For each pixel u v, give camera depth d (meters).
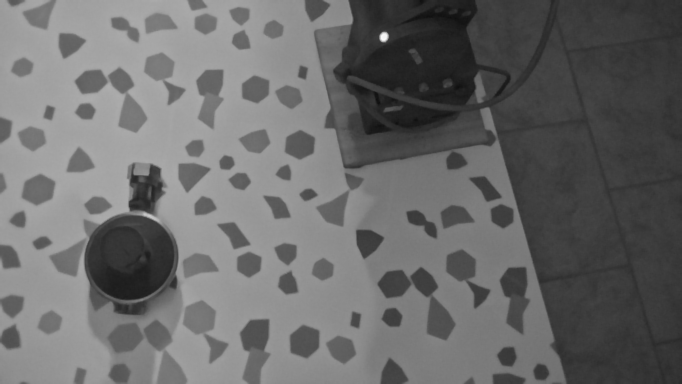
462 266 0.632
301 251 0.624
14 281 0.599
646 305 1.572
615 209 1.627
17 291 0.597
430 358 0.608
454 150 0.660
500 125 1.659
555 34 1.733
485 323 0.620
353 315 0.613
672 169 1.663
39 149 0.630
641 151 1.669
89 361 0.587
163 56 0.663
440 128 0.655
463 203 0.647
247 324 0.604
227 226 0.625
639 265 1.595
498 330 0.619
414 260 0.630
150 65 0.659
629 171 1.653
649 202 1.636
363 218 0.636
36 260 0.605
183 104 0.652
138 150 0.637
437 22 0.473
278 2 0.686
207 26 0.674
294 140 0.651
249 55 0.670
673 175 1.659
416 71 0.531
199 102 0.653
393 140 0.648
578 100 1.691
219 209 0.629
